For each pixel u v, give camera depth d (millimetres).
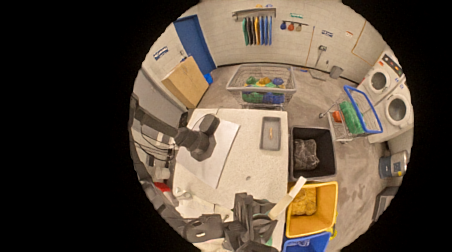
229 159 401
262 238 84
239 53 2118
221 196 311
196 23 831
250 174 374
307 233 286
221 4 607
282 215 282
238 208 114
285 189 345
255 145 440
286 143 449
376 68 875
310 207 495
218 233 53
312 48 1814
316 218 436
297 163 697
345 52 1576
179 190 272
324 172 597
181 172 332
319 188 613
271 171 384
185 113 1440
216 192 317
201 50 1600
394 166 540
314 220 416
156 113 830
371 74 1060
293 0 652
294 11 938
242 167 387
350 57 1647
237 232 67
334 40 1383
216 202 292
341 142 1329
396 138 885
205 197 294
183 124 1376
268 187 349
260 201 156
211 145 402
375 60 1211
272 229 113
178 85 999
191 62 1123
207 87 1919
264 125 489
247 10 909
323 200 506
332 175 480
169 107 1153
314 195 570
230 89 701
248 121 503
